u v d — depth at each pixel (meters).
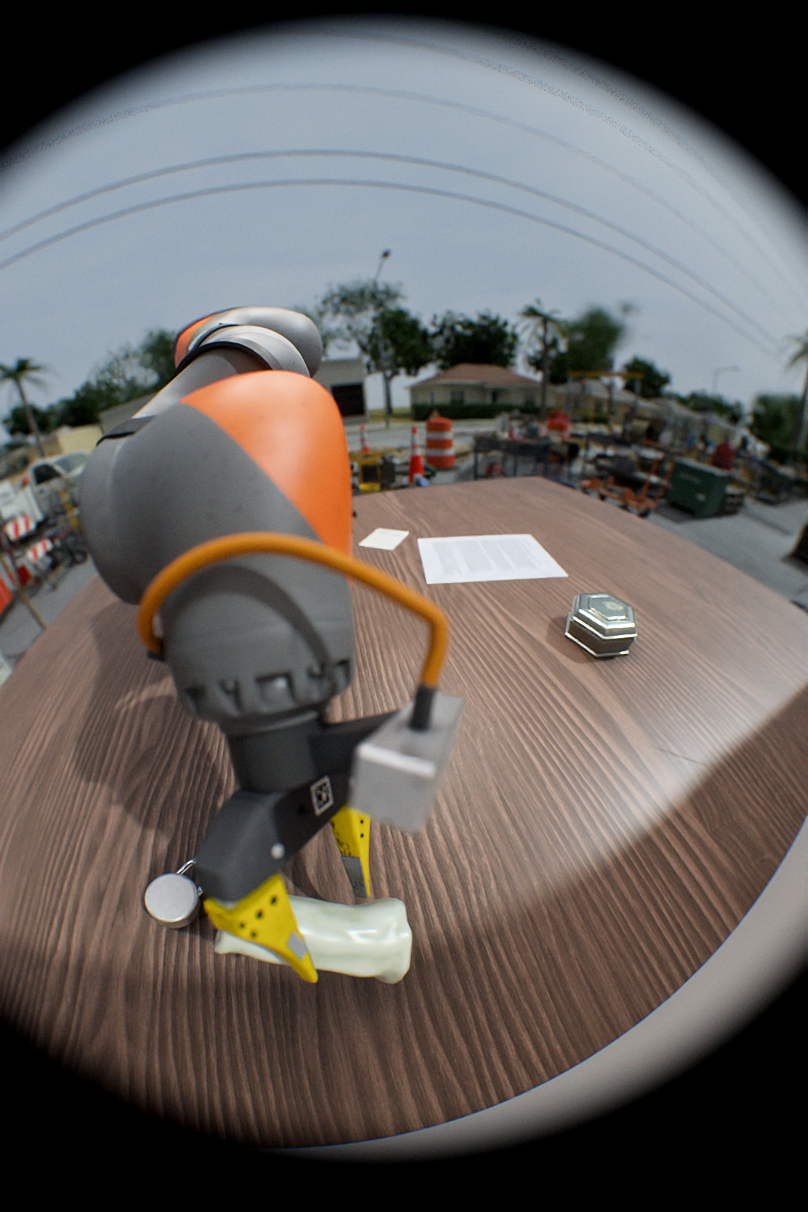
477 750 0.297
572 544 0.676
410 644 0.447
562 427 5.507
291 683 0.122
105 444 0.121
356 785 0.087
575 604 0.422
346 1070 0.069
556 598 0.505
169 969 0.118
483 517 0.854
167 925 0.137
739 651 0.322
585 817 0.214
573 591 0.517
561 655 0.394
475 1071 0.061
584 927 0.135
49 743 0.295
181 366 0.202
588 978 0.100
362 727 0.124
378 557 0.689
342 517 0.153
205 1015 0.092
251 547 0.104
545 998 0.097
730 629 0.365
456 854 0.212
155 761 0.296
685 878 0.134
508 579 0.570
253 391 0.127
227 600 0.113
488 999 0.107
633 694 0.316
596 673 0.357
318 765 0.129
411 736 0.102
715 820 0.162
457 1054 0.075
